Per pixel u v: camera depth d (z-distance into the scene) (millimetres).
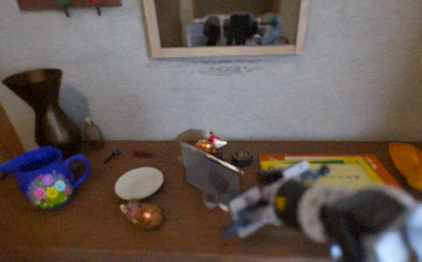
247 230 302
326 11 596
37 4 620
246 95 717
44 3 617
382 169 612
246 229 302
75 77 724
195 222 515
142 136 812
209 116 759
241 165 665
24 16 648
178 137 805
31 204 576
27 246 480
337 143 747
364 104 707
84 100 760
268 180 378
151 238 486
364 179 571
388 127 738
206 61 675
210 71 688
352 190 253
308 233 246
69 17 642
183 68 689
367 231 192
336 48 637
